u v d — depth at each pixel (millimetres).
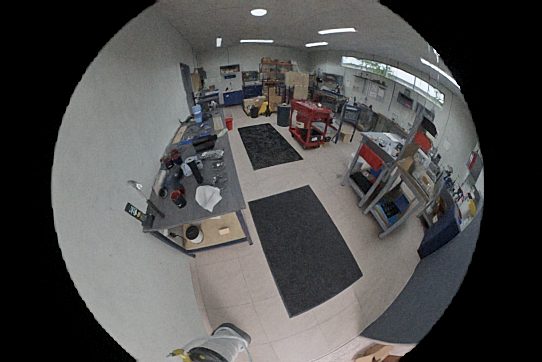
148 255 572
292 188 1820
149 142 870
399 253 1007
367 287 857
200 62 3318
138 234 550
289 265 1148
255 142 2642
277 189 1811
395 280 783
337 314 734
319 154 2382
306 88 3637
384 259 1023
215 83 4370
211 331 630
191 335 426
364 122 3487
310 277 1049
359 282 923
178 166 841
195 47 2180
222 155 993
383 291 752
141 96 615
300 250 1249
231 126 3086
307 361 364
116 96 287
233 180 827
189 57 1992
